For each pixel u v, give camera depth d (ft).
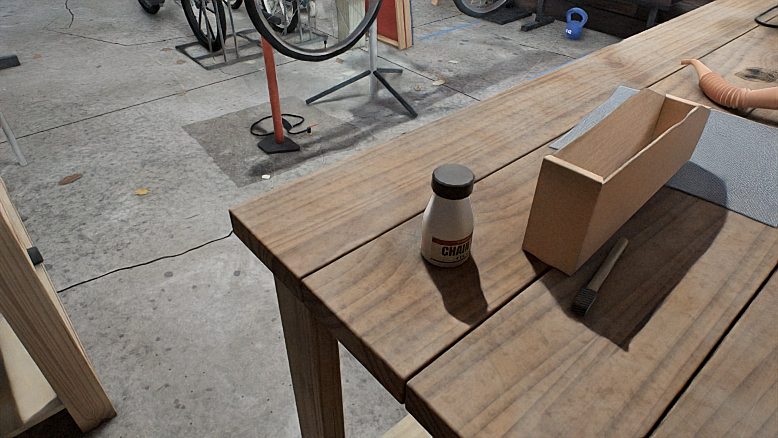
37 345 3.617
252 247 1.913
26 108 9.062
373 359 1.461
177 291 5.595
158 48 11.511
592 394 1.338
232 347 5.010
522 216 1.939
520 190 2.077
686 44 3.500
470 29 12.844
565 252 1.648
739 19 3.972
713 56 3.319
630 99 1.940
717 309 1.579
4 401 4.017
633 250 1.794
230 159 7.795
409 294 1.611
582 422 1.274
